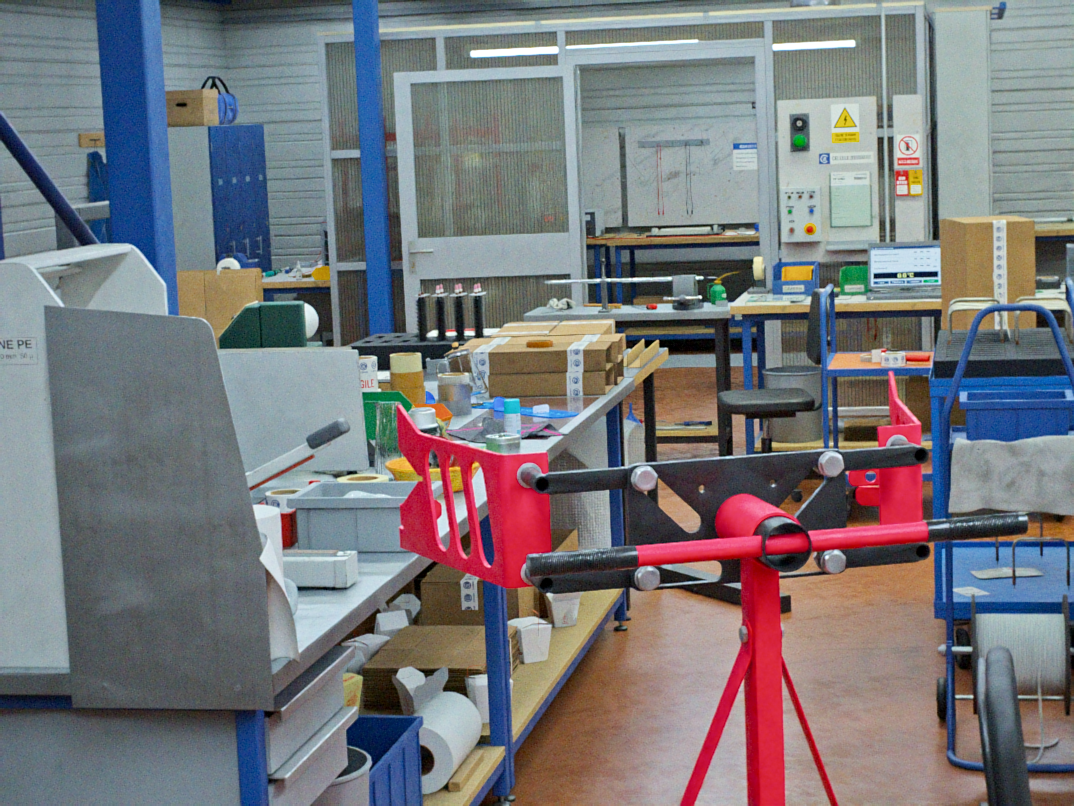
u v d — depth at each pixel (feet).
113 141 17.164
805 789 18.788
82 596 12.153
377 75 40.547
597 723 21.090
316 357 18.002
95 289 13.649
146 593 12.077
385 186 40.967
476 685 19.137
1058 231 51.578
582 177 40.821
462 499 17.266
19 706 12.532
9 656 12.412
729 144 54.250
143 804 12.597
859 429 34.262
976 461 19.103
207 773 12.494
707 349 53.259
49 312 11.964
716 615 25.358
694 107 54.642
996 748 8.573
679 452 37.493
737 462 11.961
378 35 40.660
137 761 12.568
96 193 47.729
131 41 17.025
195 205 50.982
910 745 19.935
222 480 11.901
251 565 11.934
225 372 18.190
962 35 42.401
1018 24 52.861
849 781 18.957
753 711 11.731
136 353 11.898
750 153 54.178
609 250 54.749
